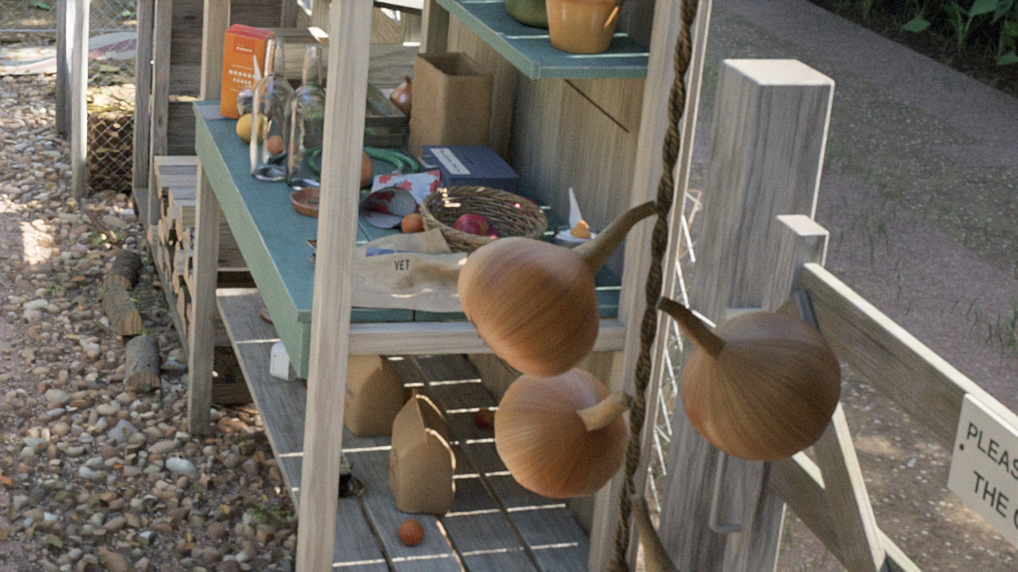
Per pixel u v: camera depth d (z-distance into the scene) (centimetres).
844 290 226.9
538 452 92.8
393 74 403.6
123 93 587.1
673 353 446.0
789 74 245.8
